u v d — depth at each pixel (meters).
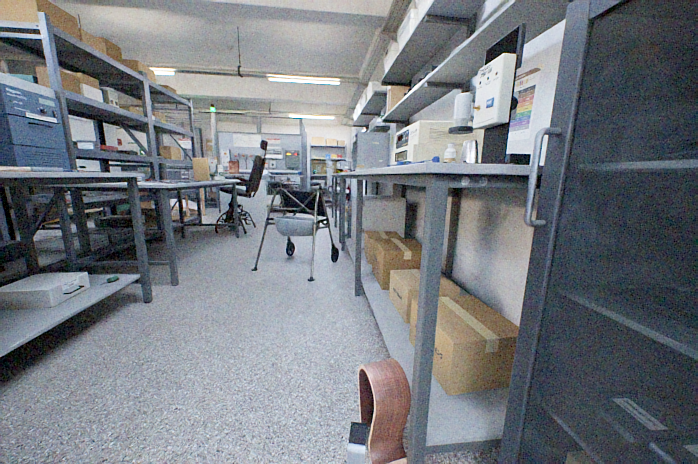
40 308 1.358
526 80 1.252
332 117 7.340
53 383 1.146
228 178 6.071
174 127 3.843
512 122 1.342
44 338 1.451
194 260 2.794
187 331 1.541
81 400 1.064
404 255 1.769
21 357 1.301
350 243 3.041
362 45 4.843
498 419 0.852
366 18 2.944
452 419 0.849
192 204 5.478
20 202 1.660
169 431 0.943
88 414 1.003
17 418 0.982
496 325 1.013
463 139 1.512
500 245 1.557
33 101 1.467
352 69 5.942
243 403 1.065
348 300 1.963
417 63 2.455
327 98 6.256
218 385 1.152
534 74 1.205
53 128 1.577
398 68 2.577
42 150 1.514
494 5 1.601
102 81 3.287
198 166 3.228
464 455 0.881
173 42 4.869
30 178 1.099
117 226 3.134
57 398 1.071
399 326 1.371
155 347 1.394
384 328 1.350
